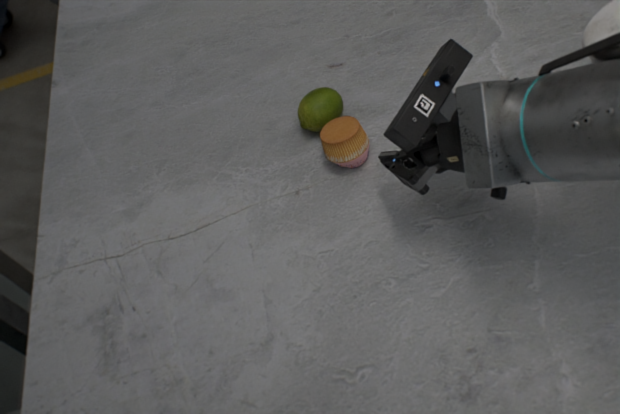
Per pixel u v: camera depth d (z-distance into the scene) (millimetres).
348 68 1040
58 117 1133
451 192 866
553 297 754
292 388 763
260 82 1068
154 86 1122
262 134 1001
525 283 771
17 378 1661
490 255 801
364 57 1046
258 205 926
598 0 1002
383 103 982
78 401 815
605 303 736
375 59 1038
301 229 886
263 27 1145
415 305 787
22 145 2364
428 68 706
